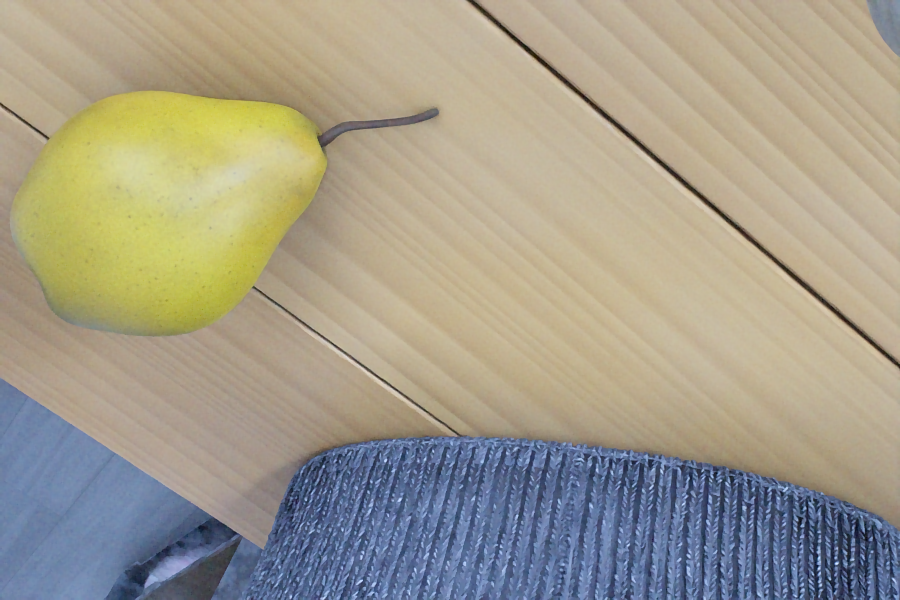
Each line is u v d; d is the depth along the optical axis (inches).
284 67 10.21
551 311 11.32
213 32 10.16
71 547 78.29
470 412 12.71
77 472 71.30
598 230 10.46
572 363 11.73
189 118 9.54
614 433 12.28
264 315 12.58
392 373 12.64
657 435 12.11
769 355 10.91
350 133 10.51
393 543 11.79
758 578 10.85
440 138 10.26
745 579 10.87
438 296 11.62
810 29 8.59
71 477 71.92
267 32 10.00
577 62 9.34
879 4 3.05
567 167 10.08
